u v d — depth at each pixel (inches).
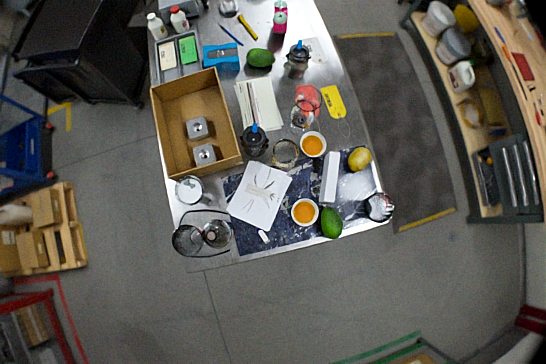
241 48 39.00
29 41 39.72
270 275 70.30
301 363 67.63
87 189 72.52
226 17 39.65
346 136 37.61
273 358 67.84
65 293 69.24
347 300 69.49
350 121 37.83
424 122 74.02
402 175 72.40
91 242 70.98
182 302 69.49
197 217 36.53
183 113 37.82
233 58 36.03
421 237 71.07
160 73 38.30
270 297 69.70
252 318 69.11
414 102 74.65
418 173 72.46
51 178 70.59
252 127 30.95
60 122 74.73
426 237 71.05
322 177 36.54
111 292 69.56
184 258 35.99
